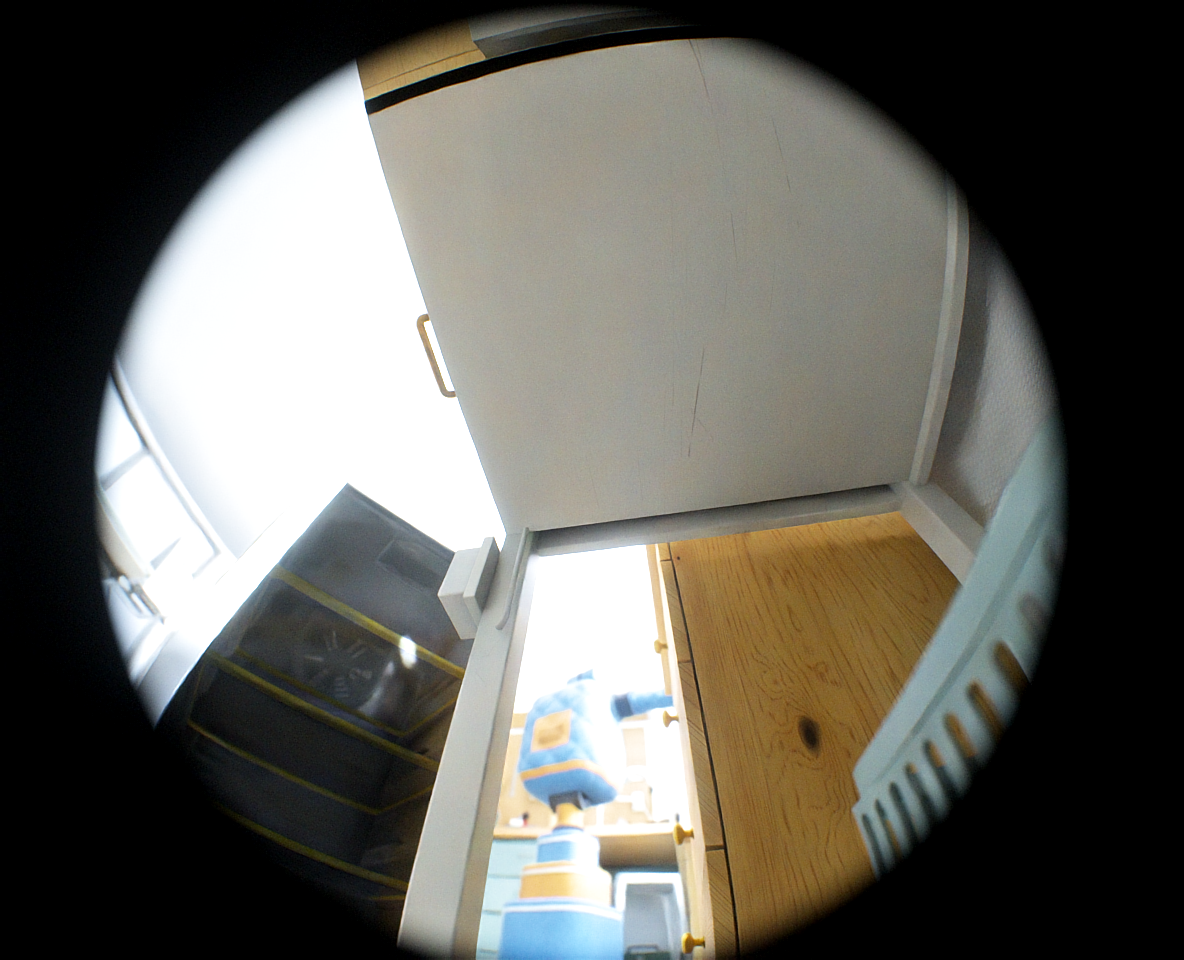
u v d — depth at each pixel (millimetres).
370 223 1954
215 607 488
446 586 506
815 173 356
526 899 1225
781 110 329
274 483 2828
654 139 351
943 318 414
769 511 570
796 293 418
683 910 1473
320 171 1812
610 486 554
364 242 2002
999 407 427
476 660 430
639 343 454
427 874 269
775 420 496
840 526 636
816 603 529
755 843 329
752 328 440
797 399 480
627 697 1789
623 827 1840
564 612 3411
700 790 379
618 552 3045
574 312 439
